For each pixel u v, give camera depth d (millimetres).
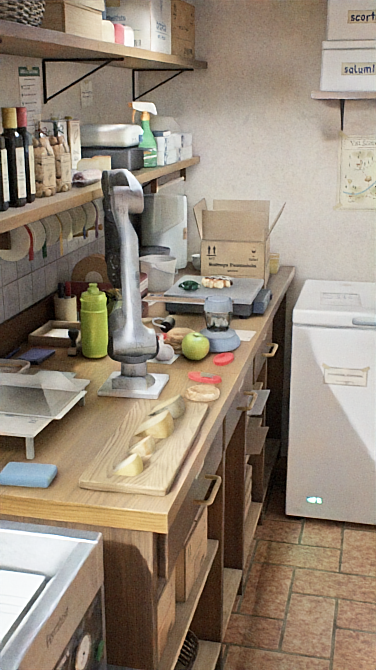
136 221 3468
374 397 2925
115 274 2268
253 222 2907
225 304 2264
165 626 1760
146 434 1673
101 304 2194
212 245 2964
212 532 2205
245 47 3266
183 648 2210
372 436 2968
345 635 2484
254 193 3421
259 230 2917
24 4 1695
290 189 3381
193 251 3553
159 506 1427
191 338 2196
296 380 2976
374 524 3065
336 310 2890
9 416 1674
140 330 1960
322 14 3165
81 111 2780
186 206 3402
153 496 1463
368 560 2887
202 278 2881
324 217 3380
